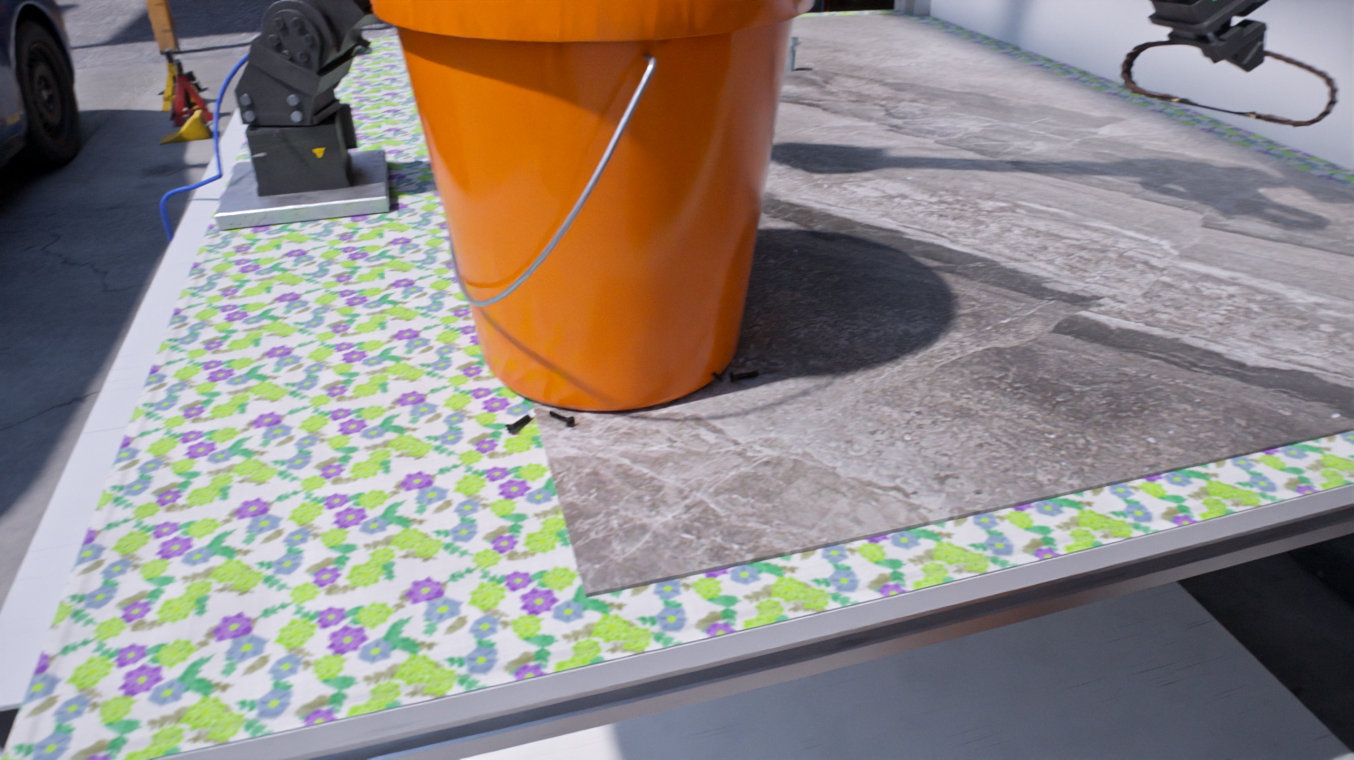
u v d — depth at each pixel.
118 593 0.454
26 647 0.426
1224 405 0.600
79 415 2.114
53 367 2.302
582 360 0.560
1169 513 0.510
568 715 0.450
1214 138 1.122
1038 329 0.690
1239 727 1.114
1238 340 0.677
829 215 0.887
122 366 0.652
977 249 0.819
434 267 0.790
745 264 0.586
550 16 0.422
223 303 0.731
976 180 0.977
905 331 0.686
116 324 2.502
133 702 0.397
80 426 2.075
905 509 0.509
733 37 0.464
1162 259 0.803
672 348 0.568
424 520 0.505
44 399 2.172
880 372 0.635
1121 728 1.116
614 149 0.444
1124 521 0.505
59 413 2.121
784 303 0.725
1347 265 0.796
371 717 0.397
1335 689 1.440
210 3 7.141
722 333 0.596
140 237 3.033
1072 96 1.287
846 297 0.735
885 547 0.487
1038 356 0.655
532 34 0.427
